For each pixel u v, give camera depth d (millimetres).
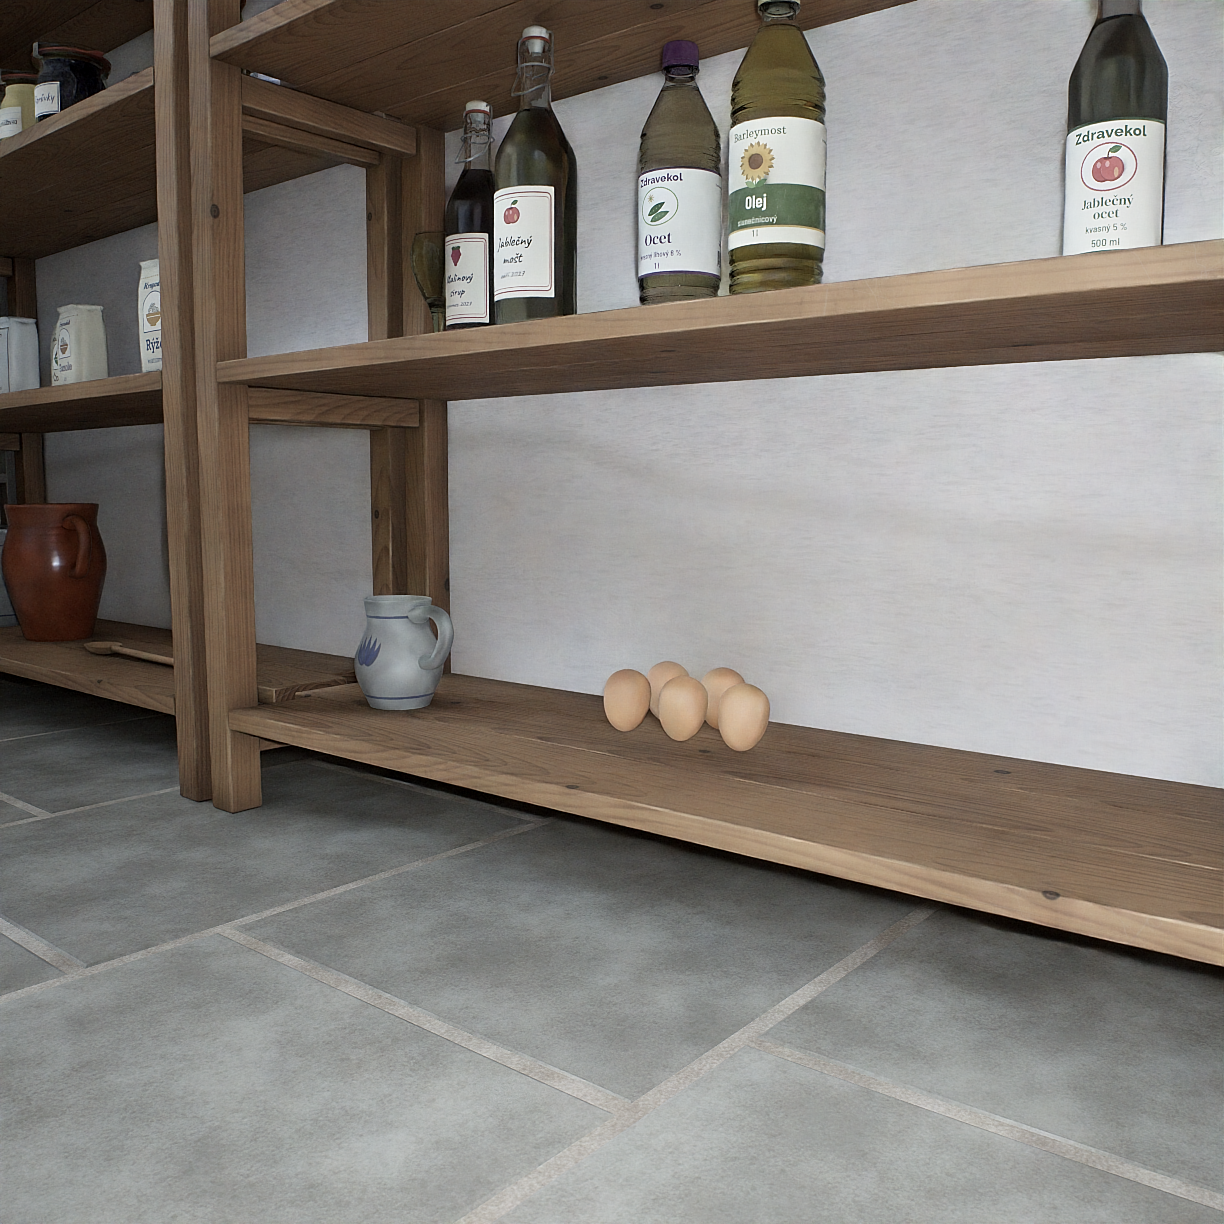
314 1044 729
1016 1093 669
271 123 1306
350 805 1291
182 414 1242
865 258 1077
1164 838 780
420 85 1240
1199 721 925
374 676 1223
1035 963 858
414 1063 707
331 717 1197
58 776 1408
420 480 1440
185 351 1238
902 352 922
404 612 1227
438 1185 580
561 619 1369
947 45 1006
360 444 1581
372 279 1465
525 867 1082
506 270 1046
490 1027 756
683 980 832
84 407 1526
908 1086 680
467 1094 670
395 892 1011
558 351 929
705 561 1228
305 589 1694
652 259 1004
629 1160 603
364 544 1595
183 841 1152
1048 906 676
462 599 1477
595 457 1312
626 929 930
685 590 1248
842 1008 784
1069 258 634
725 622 1218
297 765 1478
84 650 1687
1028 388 990
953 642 1057
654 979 834
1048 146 959
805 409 1133
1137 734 958
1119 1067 699
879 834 794
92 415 1690
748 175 875
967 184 1007
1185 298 646
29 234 1939
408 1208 560
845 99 1074
